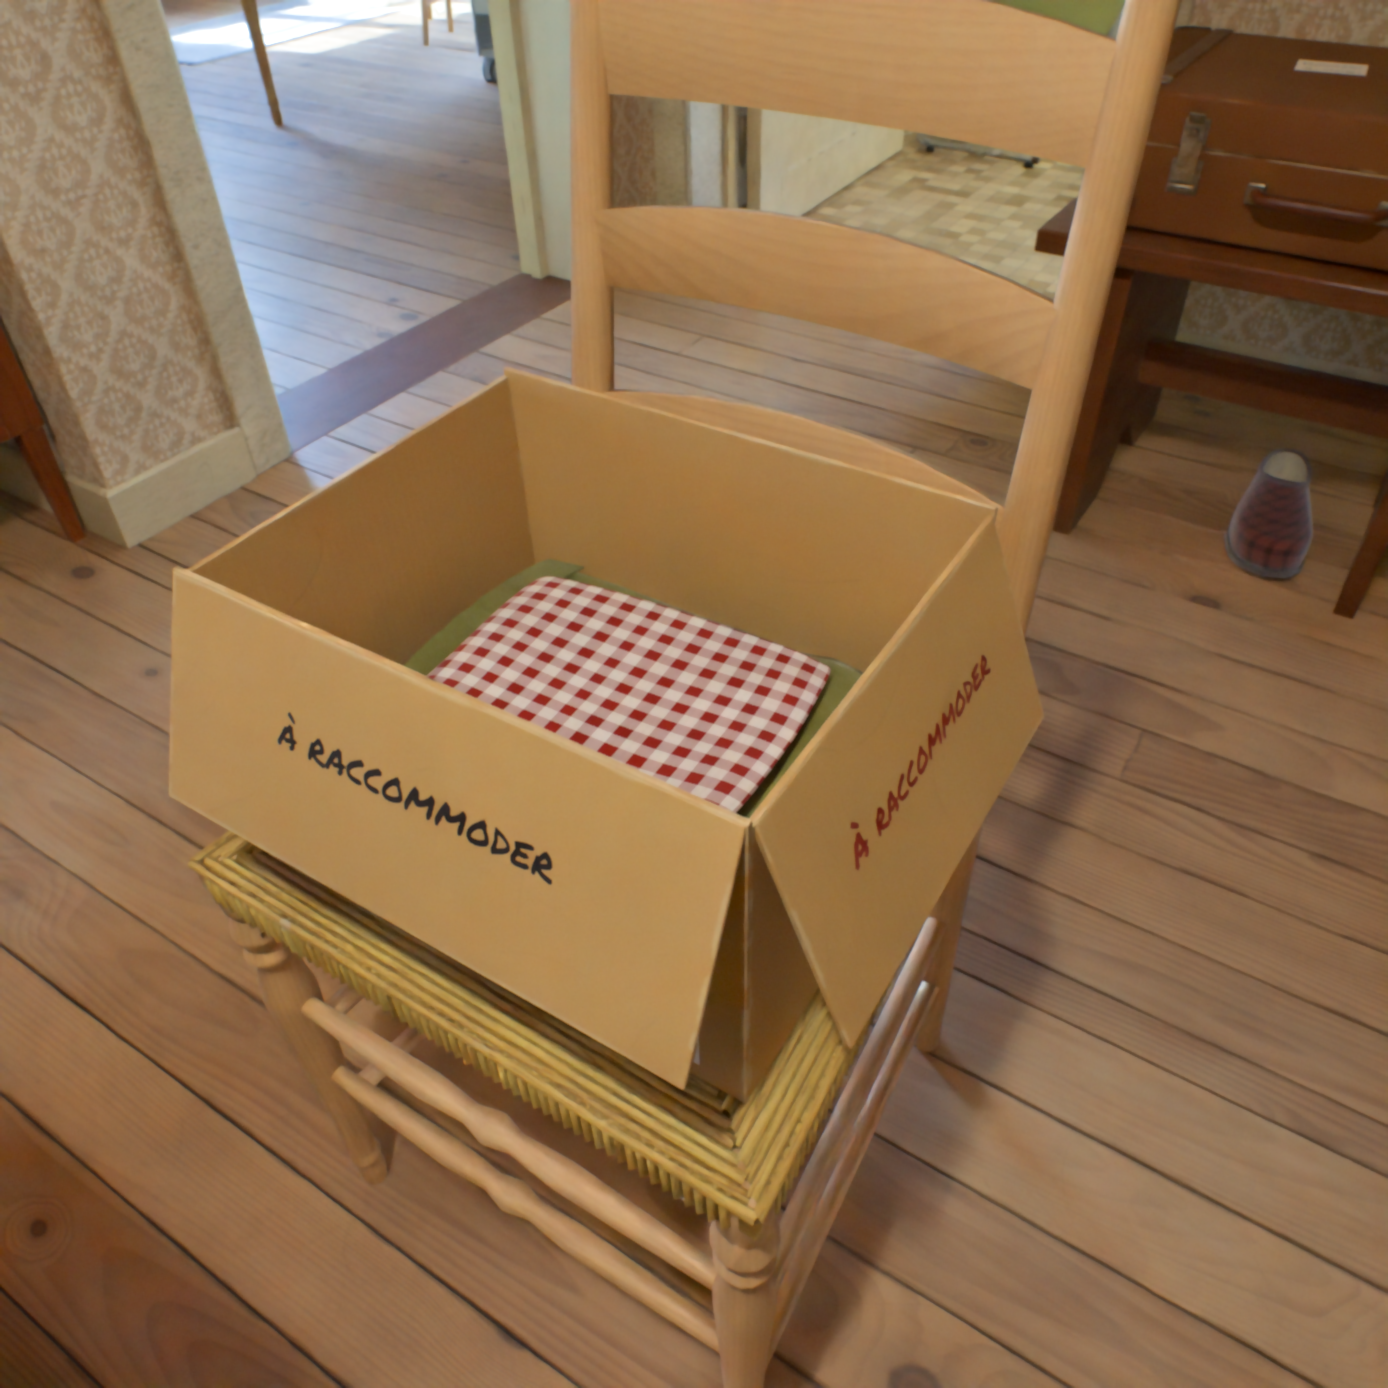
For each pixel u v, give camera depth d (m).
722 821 0.451
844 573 0.701
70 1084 1.100
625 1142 0.578
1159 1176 1.014
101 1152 1.047
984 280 0.643
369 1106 0.869
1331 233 1.388
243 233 2.896
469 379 2.247
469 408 0.737
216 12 5.052
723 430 0.688
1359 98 1.359
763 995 0.550
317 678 0.551
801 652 0.732
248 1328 0.931
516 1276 0.958
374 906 0.570
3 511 1.898
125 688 1.547
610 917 0.493
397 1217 0.997
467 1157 0.831
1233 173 1.409
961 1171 1.020
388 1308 0.940
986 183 3.098
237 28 4.759
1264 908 1.235
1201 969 1.177
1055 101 0.584
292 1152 1.043
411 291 2.589
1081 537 1.787
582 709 0.674
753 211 0.716
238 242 2.848
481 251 2.774
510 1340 0.920
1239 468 1.937
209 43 4.550
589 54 0.702
